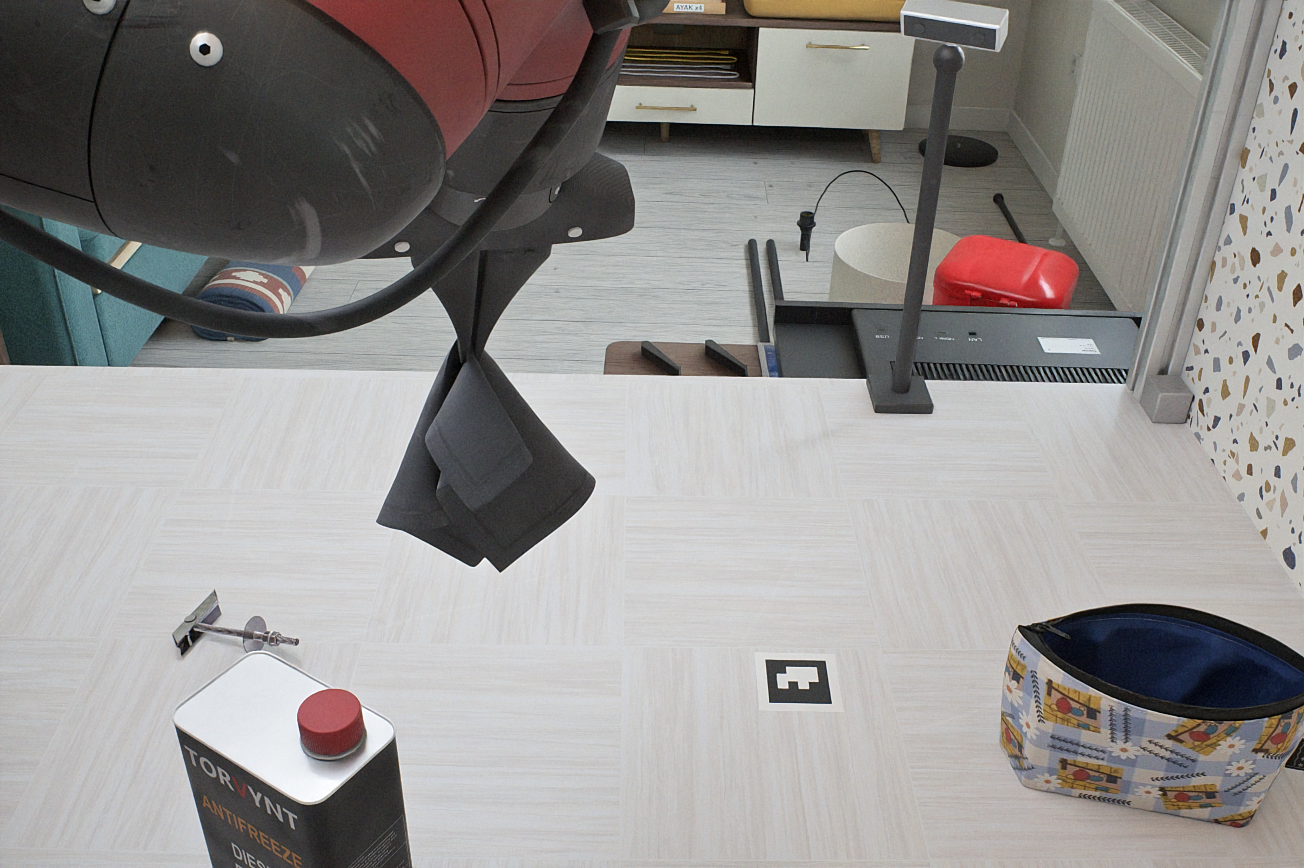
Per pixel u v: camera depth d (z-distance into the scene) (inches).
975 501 45.43
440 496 24.61
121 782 33.30
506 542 25.97
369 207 10.07
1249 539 43.90
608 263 131.69
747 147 162.52
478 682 36.97
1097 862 32.00
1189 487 46.54
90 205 10.02
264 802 24.44
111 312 99.40
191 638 37.99
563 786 33.73
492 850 31.87
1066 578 41.82
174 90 9.18
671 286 127.51
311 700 24.82
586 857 31.78
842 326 83.01
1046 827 32.94
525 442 25.14
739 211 144.47
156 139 9.37
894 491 45.82
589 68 13.56
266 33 9.19
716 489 45.62
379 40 9.75
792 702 36.62
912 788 33.98
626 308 123.12
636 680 37.24
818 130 168.95
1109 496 45.92
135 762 33.91
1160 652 34.09
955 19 42.47
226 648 37.84
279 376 51.53
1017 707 33.21
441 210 17.96
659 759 34.64
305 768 24.31
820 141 165.29
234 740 24.86
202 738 24.87
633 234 138.15
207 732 25.01
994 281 95.62
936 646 38.83
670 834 32.47
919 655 38.47
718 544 42.89
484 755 34.58
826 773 34.37
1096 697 31.00
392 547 42.24
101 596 39.65
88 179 9.71
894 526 44.02
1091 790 33.43
